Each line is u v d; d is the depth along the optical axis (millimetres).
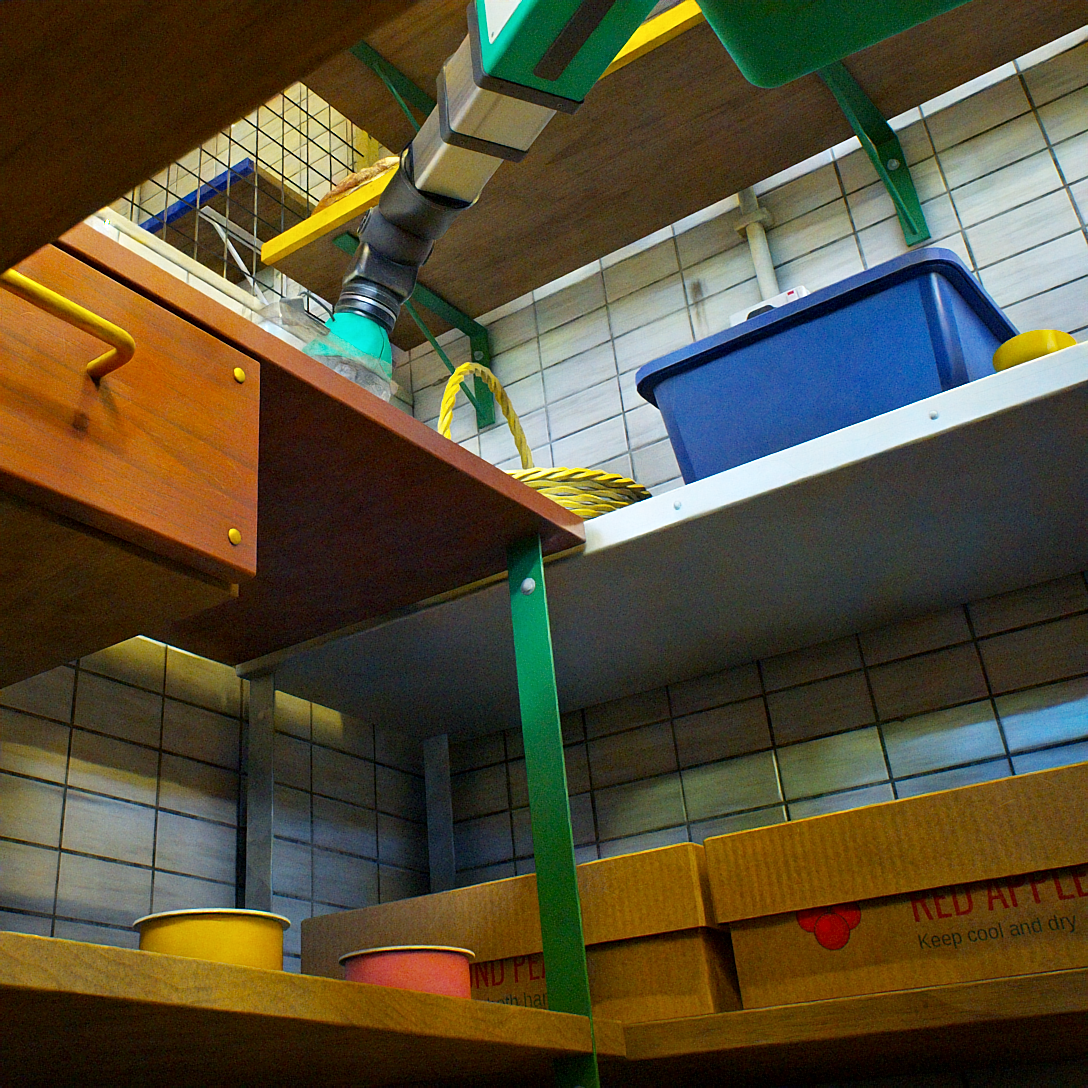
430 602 1145
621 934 934
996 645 1146
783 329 1066
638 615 1168
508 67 1058
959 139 1373
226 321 804
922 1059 939
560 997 872
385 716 1378
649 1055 880
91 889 1076
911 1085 1052
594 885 962
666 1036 878
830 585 1125
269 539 1036
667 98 1358
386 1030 711
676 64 1318
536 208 1499
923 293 1001
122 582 728
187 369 759
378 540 1043
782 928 871
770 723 1249
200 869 1171
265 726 1235
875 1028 799
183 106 123
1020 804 804
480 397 1649
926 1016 784
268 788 1201
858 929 840
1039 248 1268
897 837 841
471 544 1055
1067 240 1253
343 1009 691
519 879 1004
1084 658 1097
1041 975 755
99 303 723
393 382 1721
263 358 821
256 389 802
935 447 926
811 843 875
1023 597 1148
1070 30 1296
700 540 1042
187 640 1207
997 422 899
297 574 1093
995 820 809
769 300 1403
